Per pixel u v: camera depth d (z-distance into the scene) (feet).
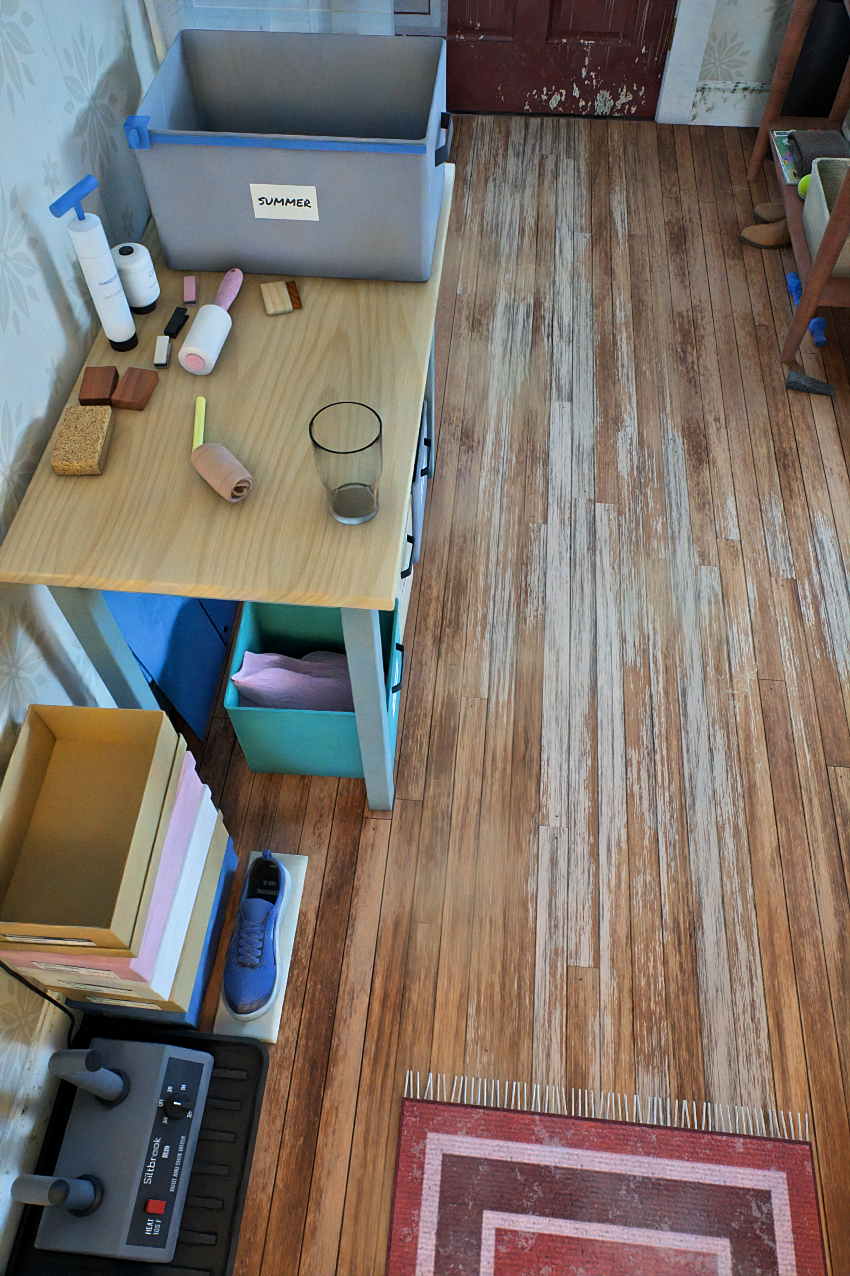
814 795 5.855
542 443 7.645
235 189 4.501
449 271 8.980
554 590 6.791
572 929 5.400
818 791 5.870
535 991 5.208
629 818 5.783
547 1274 4.455
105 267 4.183
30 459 4.203
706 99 10.226
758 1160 4.712
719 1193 4.634
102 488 4.048
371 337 4.601
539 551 7.000
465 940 5.372
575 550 7.001
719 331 8.423
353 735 5.437
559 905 5.480
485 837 5.725
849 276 7.756
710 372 8.111
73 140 4.381
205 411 4.315
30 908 4.012
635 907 5.468
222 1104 4.879
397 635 5.765
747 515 7.176
